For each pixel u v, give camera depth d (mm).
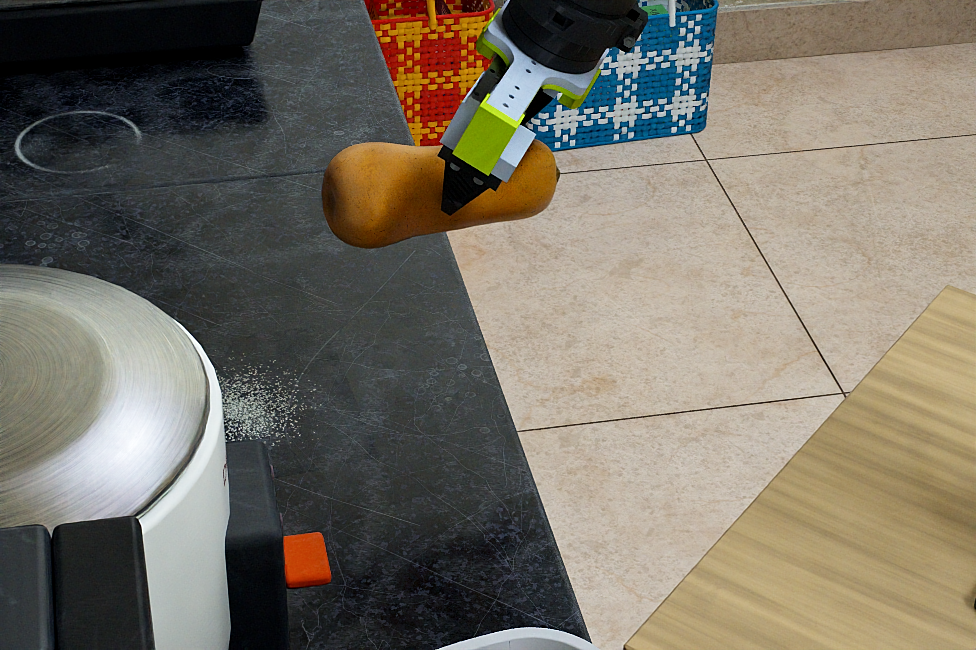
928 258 2801
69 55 1452
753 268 2772
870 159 3028
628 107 3021
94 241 1278
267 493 915
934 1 3293
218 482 864
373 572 1023
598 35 964
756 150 3045
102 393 846
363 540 1043
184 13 1451
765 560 1008
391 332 1200
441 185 1036
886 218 2888
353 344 1189
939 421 1106
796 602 983
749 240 2832
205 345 1186
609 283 2734
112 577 645
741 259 2790
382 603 1004
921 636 964
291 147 1382
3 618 627
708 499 2357
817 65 3281
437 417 1132
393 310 1220
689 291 2722
